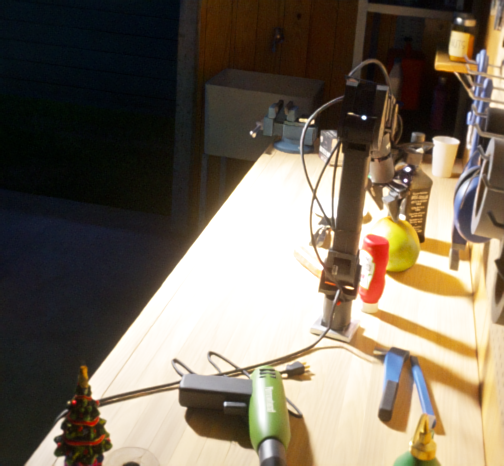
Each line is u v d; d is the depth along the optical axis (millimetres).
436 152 2808
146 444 1328
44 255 4289
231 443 1350
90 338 3545
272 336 1693
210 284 1894
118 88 7082
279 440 1277
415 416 1467
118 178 5489
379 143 1649
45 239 4481
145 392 1465
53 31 7060
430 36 4185
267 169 2741
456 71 2579
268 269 1999
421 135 2155
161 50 6903
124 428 1363
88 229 4662
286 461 1318
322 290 1708
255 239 2168
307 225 2294
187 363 1568
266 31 4357
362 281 1811
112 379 1495
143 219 4874
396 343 1710
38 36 7103
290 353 1618
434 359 1662
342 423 1429
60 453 1227
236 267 1994
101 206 5013
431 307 1881
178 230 4707
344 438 1389
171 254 4438
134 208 4988
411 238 1990
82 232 4614
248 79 4404
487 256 1508
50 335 3540
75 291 3941
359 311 1831
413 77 3798
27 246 4376
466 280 2038
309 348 1649
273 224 2280
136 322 1699
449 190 2697
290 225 2283
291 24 4318
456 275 2061
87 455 1219
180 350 1611
